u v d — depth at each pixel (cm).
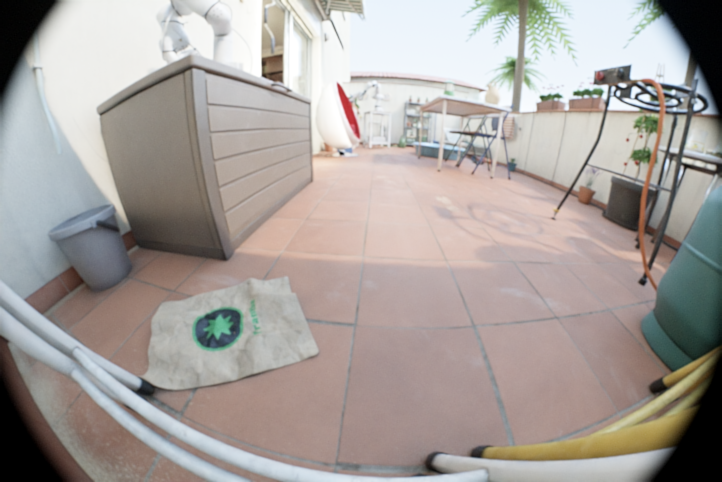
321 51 275.4
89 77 27.6
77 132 30.0
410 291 46.0
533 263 54.1
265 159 72.9
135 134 37.3
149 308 34.8
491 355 29.6
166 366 23.9
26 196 18.3
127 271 43.7
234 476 7.3
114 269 38.6
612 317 29.9
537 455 8.0
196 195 45.3
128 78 41.6
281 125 81.6
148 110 34.2
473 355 30.2
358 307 41.8
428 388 25.9
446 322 37.5
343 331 36.3
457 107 190.9
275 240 66.2
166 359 24.5
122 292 37.2
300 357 30.7
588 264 51.5
